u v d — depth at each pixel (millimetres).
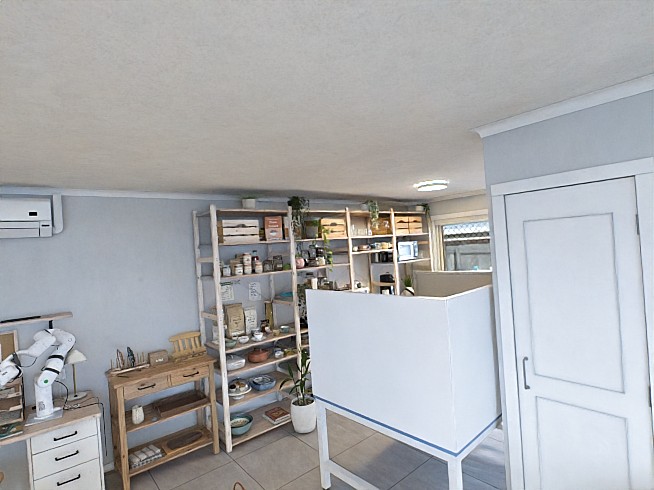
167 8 892
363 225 5237
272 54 1142
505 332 2022
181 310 3515
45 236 2804
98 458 2508
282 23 987
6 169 2239
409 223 5146
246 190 3667
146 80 1249
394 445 3148
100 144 1897
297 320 3777
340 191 4184
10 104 1349
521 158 1925
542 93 1613
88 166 2316
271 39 1059
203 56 1124
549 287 1851
